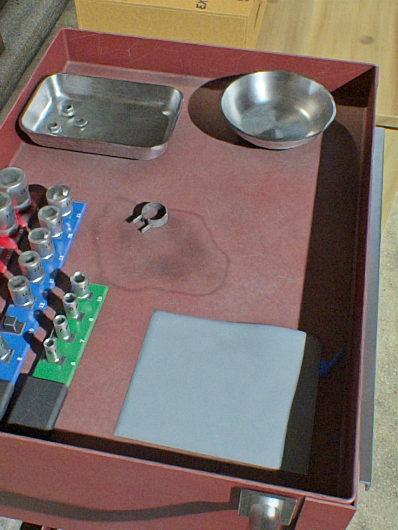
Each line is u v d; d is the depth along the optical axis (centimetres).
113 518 60.8
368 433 56.2
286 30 102.9
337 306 63.4
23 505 63.1
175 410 56.3
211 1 86.4
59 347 59.6
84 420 55.7
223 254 67.4
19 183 67.1
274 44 100.4
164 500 54.5
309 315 62.7
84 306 62.4
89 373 58.6
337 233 69.3
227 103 78.4
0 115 179.1
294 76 80.5
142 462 48.3
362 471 54.1
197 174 74.9
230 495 49.7
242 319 62.4
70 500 59.3
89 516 61.7
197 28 87.0
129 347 60.3
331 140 78.8
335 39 101.4
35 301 62.8
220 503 52.5
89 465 50.7
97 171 75.1
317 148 77.8
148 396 57.1
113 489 54.9
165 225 69.9
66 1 213.9
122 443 54.5
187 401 56.9
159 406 56.5
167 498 54.0
